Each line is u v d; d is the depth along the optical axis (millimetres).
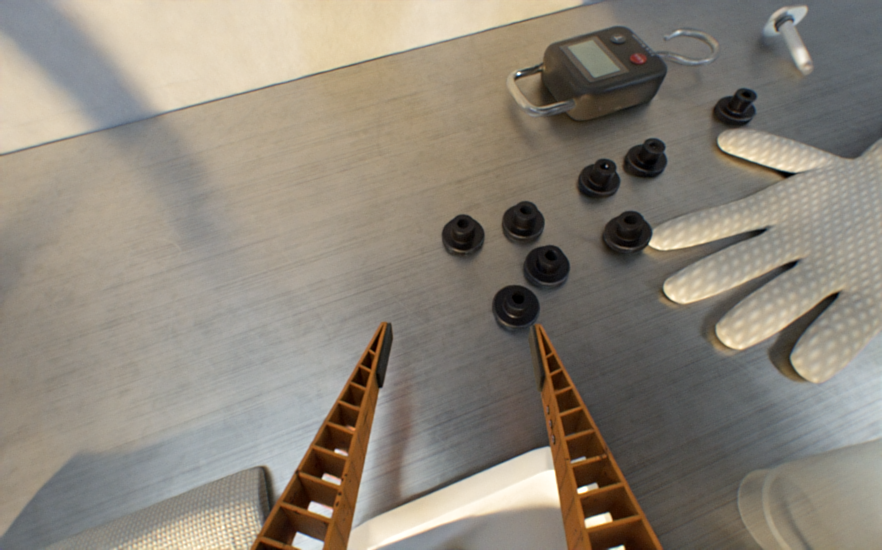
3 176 320
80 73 307
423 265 268
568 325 245
